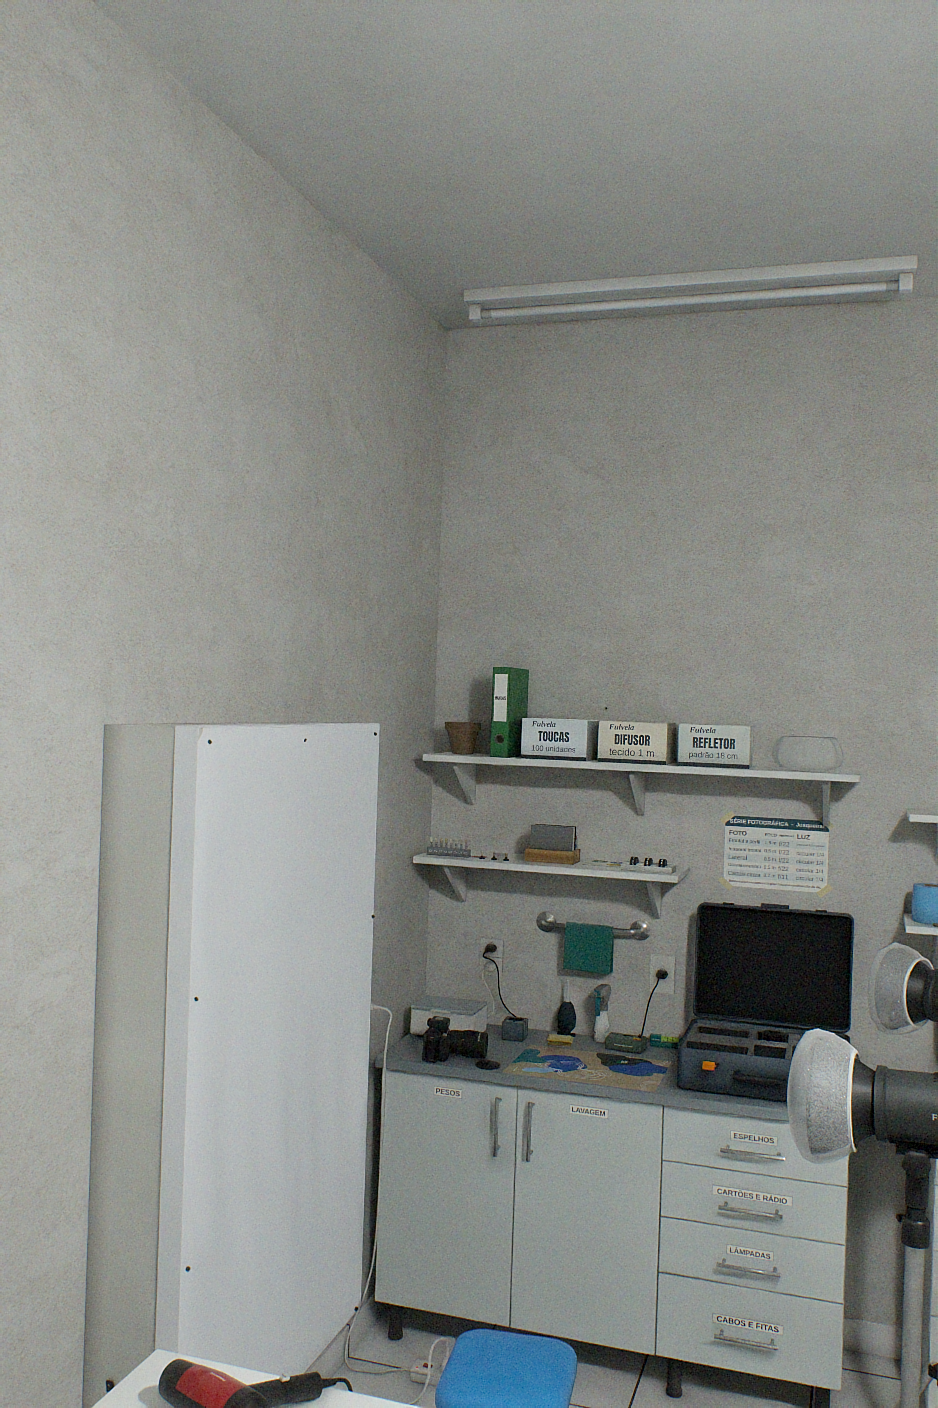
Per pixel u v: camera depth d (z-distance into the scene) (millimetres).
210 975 2246
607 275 3421
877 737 3547
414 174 2806
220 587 2631
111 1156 2231
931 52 2219
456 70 2338
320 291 3054
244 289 2688
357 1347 3476
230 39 2253
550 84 2379
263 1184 2489
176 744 2192
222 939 2293
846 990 3502
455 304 3714
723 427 3688
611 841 3784
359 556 3340
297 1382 1786
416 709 3802
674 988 3716
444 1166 3437
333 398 3147
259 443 2777
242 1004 2379
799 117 2478
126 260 2265
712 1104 3190
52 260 2062
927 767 3504
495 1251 3390
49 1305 2146
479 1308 3403
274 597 2871
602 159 2697
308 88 2425
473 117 2523
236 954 2350
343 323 3191
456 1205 3426
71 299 2114
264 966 2457
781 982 3555
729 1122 3198
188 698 2521
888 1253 3527
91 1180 2243
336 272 3140
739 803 3665
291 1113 2597
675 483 3731
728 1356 3194
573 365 3832
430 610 3894
